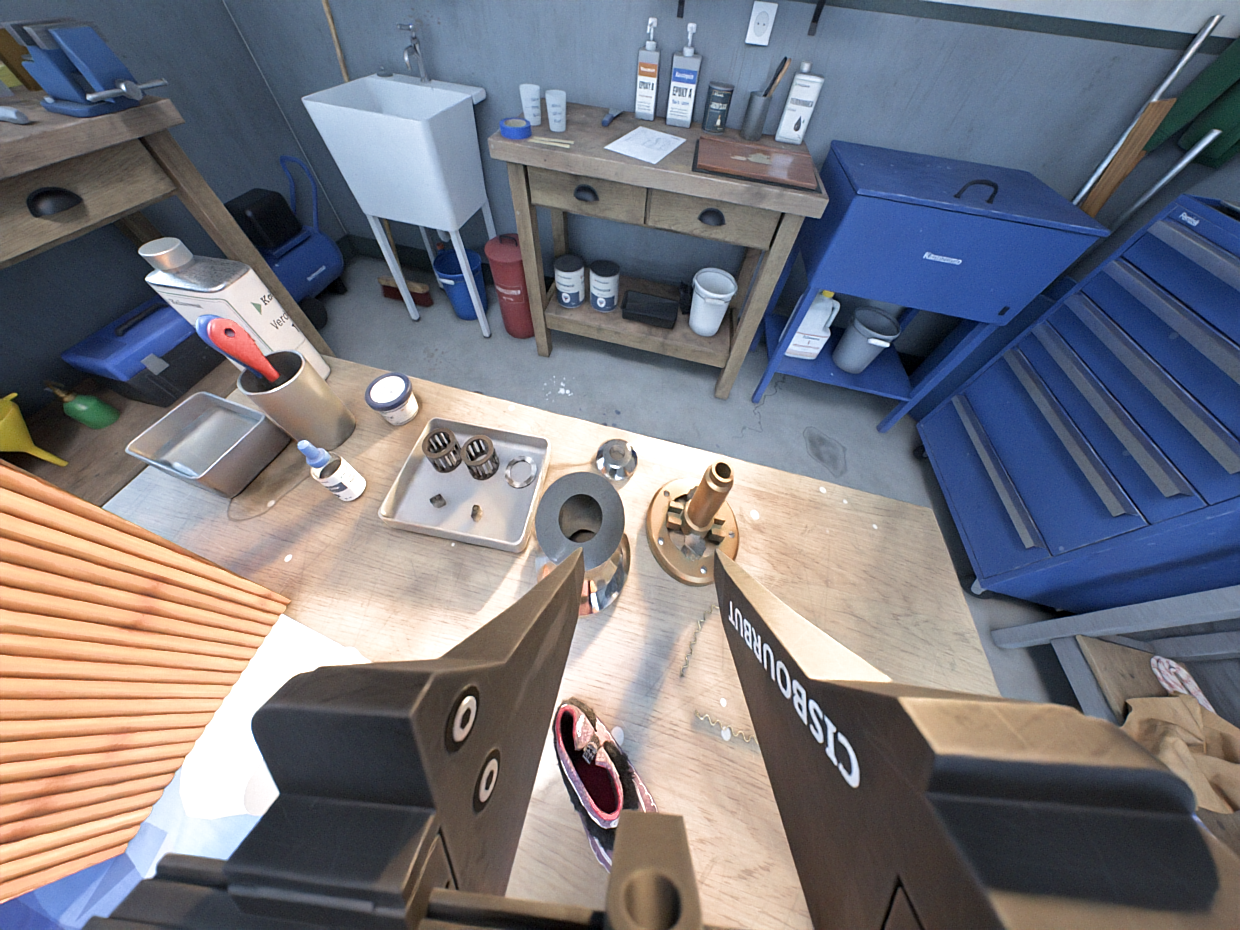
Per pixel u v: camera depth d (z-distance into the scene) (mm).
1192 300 781
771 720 76
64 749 223
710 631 381
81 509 210
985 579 1116
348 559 398
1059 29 991
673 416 1619
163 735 276
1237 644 828
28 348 1114
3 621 190
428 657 351
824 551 442
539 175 1169
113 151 898
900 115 1191
